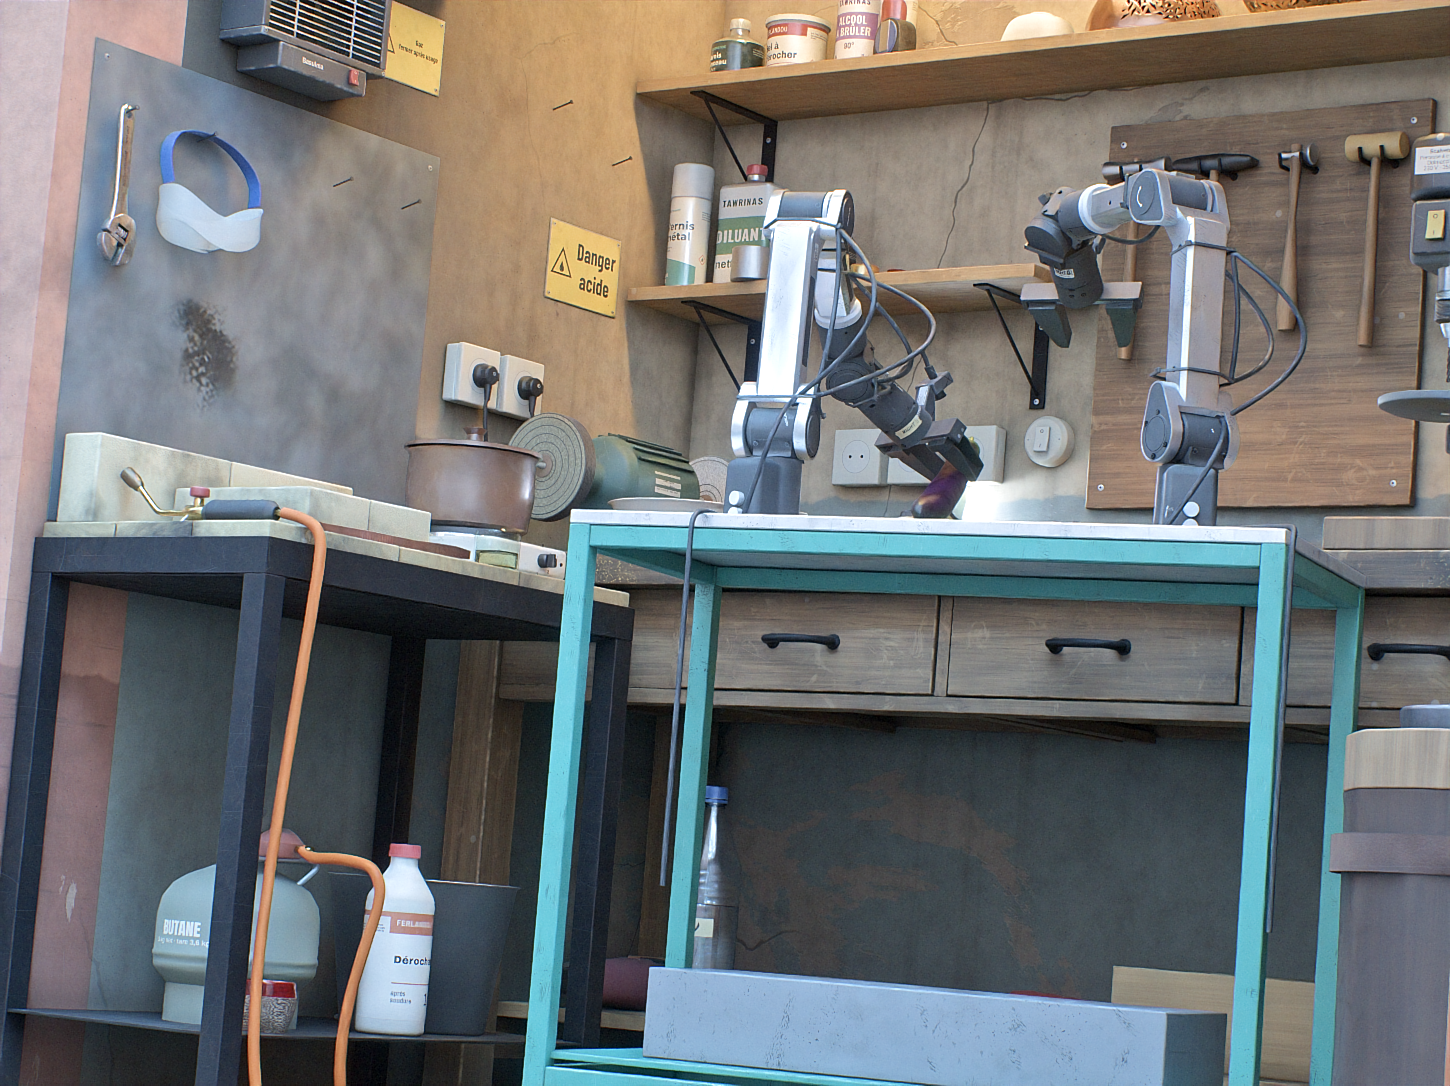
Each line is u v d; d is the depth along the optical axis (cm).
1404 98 449.6
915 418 413.9
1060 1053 348.3
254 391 436.6
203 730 429.1
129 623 418.6
